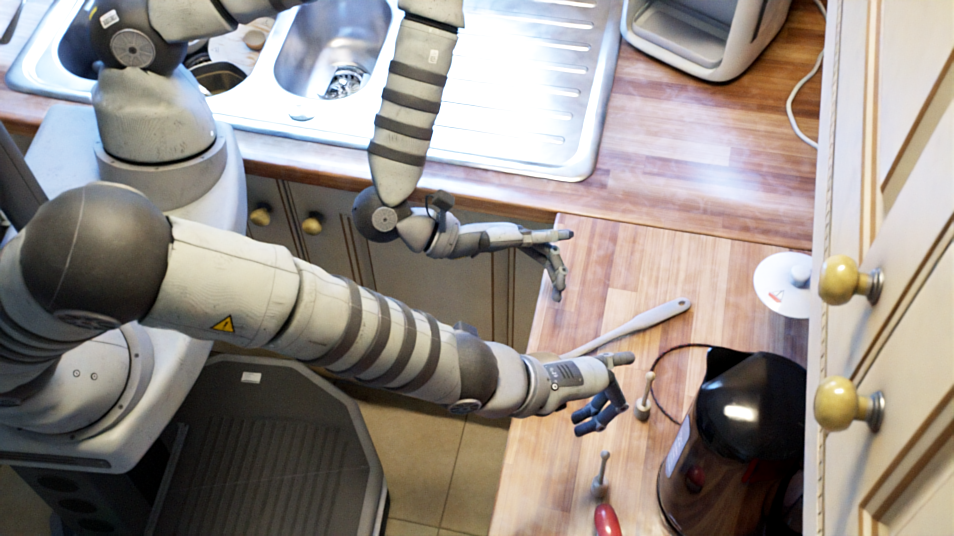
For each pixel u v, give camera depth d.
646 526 1.278
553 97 1.698
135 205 0.724
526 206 1.571
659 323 1.444
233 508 1.986
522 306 1.867
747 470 1.066
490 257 1.761
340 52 1.936
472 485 2.279
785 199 1.565
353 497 1.992
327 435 2.066
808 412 0.842
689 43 1.713
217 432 2.076
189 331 0.763
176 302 0.735
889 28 0.803
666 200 1.569
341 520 1.967
